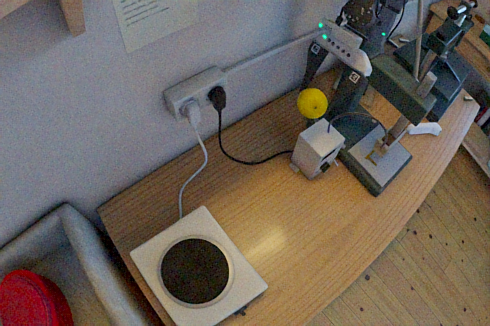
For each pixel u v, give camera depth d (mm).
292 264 656
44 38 317
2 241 514
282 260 661
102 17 364
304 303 607
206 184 756
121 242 667
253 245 679
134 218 702
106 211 706
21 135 399
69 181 574
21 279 477
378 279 1307
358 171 751
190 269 569
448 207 1508
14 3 141
